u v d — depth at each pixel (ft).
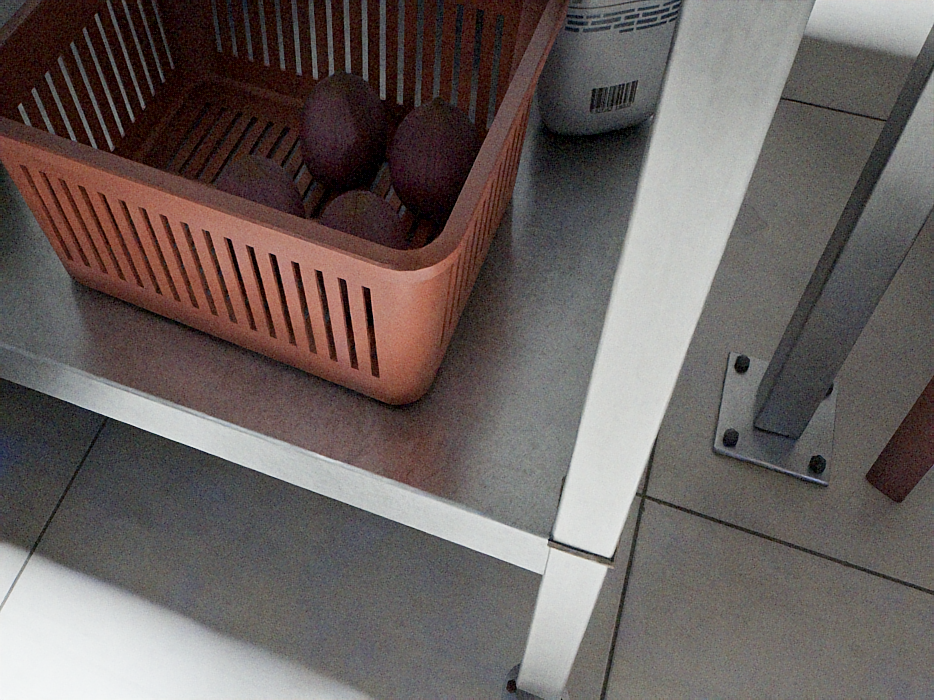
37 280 1.762
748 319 2.612
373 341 1.631
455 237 1.230
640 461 1.185
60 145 1.365
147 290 1.633
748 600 2.185
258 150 1.902
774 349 2.554
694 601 2.191
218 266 1.742
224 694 2.133
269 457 1.598
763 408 2.335
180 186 1.307
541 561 1.493
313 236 1.244
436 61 2.036
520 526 1.444
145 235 1.483
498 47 2.050
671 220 0.883
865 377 2.491
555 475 1.486
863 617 2.149
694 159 0.824
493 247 1.745
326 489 1.603
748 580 2.211
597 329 1.633
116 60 1.769
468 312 1.667
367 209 1.507
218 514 2.377
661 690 2.086
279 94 1.971
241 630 2.211
